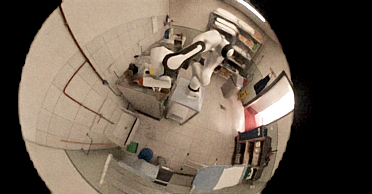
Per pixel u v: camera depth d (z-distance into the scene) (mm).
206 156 1235
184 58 316
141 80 801
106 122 945
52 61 137
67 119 381
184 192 486
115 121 1126
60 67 226
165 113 1751
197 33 1598
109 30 465
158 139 1510
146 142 1492
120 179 492
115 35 568
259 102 950
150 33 1131
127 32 686
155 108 1048
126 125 1164
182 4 884
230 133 1363
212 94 1901
